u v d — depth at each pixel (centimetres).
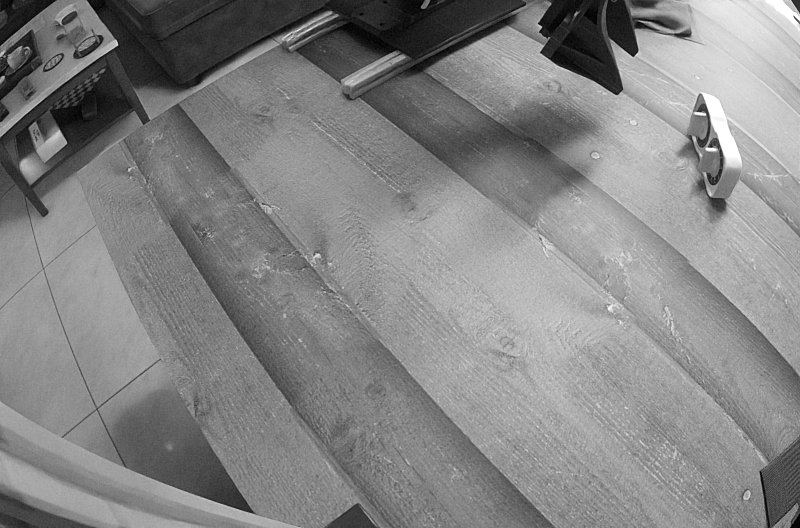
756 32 65.7
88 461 8.1
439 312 43.8
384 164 53.2
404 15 62.1
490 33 64.6
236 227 50.6
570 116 55.0
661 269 43.9
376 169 52.9
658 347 40.0
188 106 62.2
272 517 35.7
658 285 43.1
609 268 44.5
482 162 52.3
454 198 50.1
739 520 30.5
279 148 56.0
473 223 48.3
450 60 61.8
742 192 47.7
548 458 36.4
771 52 62.5
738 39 63.7
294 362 42.5
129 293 47.6
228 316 45.3
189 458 113.1
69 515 6.1
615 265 44.6
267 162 55.0
